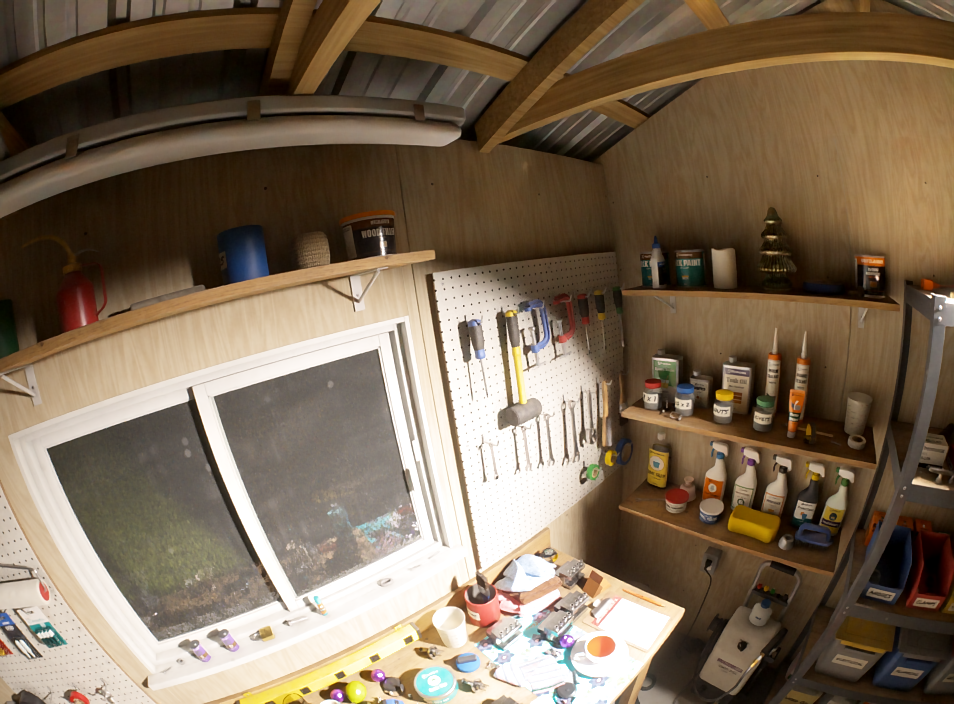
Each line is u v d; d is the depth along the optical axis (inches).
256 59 18.81
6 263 11.72
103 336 18.88
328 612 32.27
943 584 12.01
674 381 50.21
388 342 36.09
